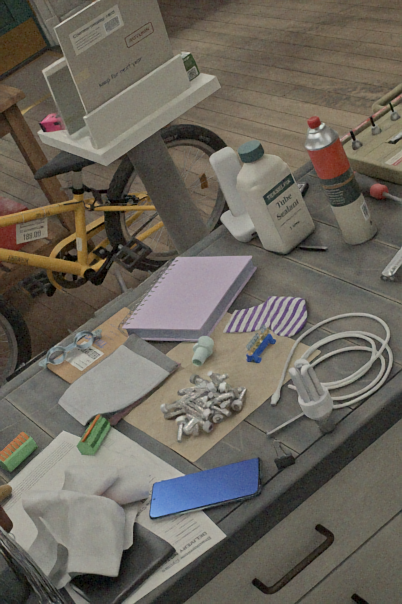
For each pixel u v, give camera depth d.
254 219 2.075
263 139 4.585
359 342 1.805
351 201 1.978
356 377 1.731
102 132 2.206
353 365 1.766
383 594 1.813
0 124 3.938
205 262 2.120
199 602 1.619
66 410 1.969
